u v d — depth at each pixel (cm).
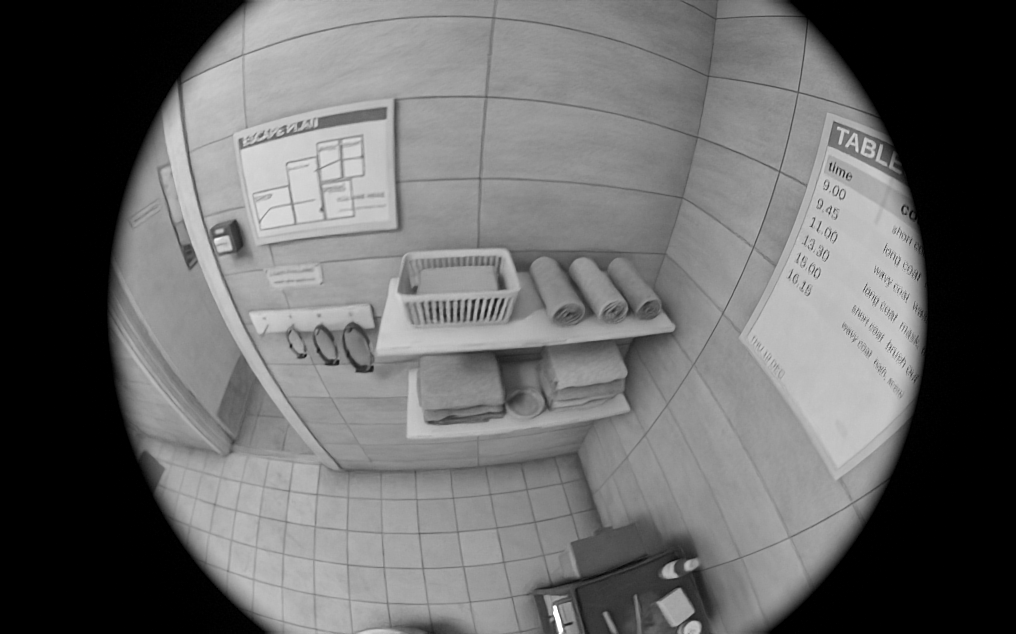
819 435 37.1
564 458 171.9
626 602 50.7
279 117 46.5
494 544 126.7
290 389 99.4
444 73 51.9
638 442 111.5
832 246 35.6
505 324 70.2
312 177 57.5
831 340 37.0
